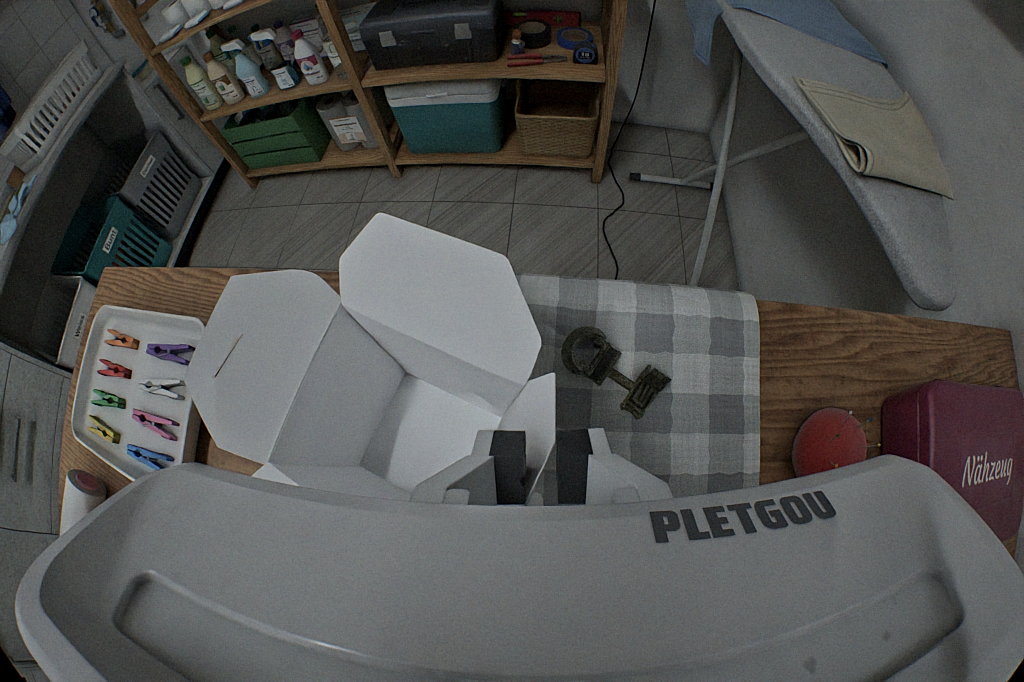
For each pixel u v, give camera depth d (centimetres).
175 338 28.8
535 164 135.9
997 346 22.8
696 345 26.0
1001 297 25.1
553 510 7.0
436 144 134.1
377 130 123.4
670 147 147.2
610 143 148.9
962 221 32.5
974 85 22.9
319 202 147.5
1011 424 14.6
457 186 144.7
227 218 150.4
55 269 91.6
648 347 26.4
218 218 151.2
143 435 25.4
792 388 24.6
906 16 32.2
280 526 6.1
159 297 31.1
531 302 27.8
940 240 28.4
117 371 27.9
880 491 5.5
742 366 25.3
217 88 101.5
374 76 104.4
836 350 25.3
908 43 34.7
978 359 22.8
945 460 15.4
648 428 24.5
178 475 6.9
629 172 143.0
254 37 86.1
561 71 98.8
